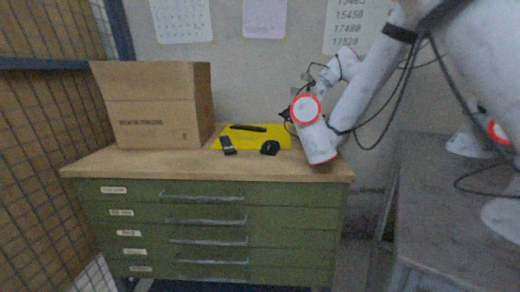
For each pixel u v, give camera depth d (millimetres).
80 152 879
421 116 1194
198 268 860
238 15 1058
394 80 1129
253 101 1222
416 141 952
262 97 1209
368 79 524
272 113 1242
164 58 1161
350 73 813
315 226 734
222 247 804
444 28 323
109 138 1028
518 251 411
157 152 833
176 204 737
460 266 379
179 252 830
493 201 492
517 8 277
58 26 804
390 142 1264
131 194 733
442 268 375
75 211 861
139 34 1123
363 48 1079
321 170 670
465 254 402
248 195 701
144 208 754
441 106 1167
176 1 1053
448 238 436
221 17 1067
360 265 1374
